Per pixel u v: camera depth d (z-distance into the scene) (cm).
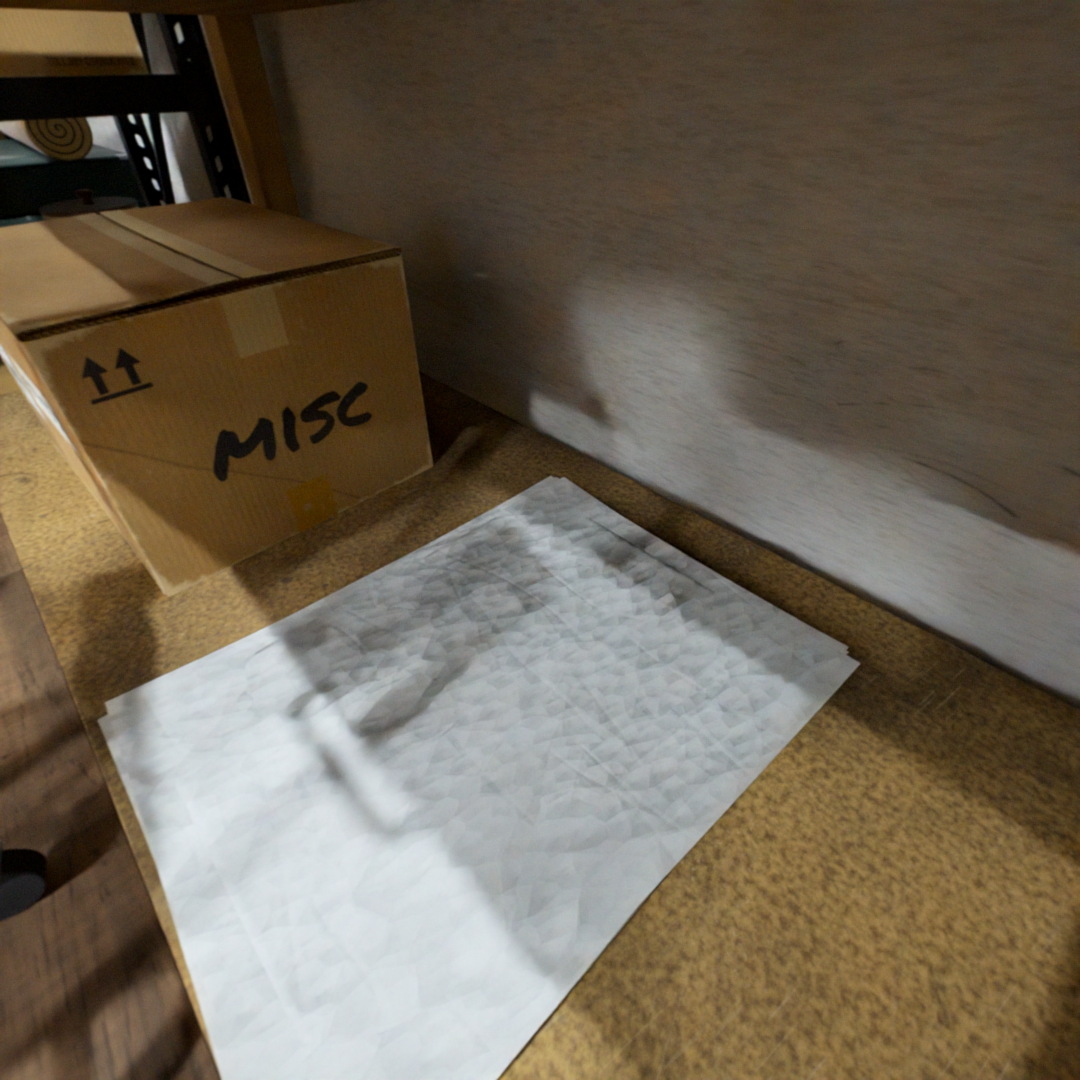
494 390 97.1
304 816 40.5
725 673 49.6
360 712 46.9
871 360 52.8
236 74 96.6
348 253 60.1
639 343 71.0
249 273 54.1
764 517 68.9
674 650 51.6
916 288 47.9
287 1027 31.7
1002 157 40.8
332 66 90.5
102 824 59.8
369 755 44.0
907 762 45.6
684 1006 34.0
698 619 54.4
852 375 54.6
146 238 68.4
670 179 59.0
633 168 61.4
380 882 37.2
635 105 58.3
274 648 52.1
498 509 68.1
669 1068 31.9
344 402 65.5
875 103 44.6
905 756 46.0
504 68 67.7
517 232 77.6
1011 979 34.8
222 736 45.3
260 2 72.1
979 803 43.1
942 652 54.0
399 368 68.7
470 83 72.3
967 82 40.5
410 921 35.5
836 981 34.8
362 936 34.9
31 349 44.3
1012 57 38.4
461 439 84.9
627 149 61.0
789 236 53.2
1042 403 45.2
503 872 37.6
